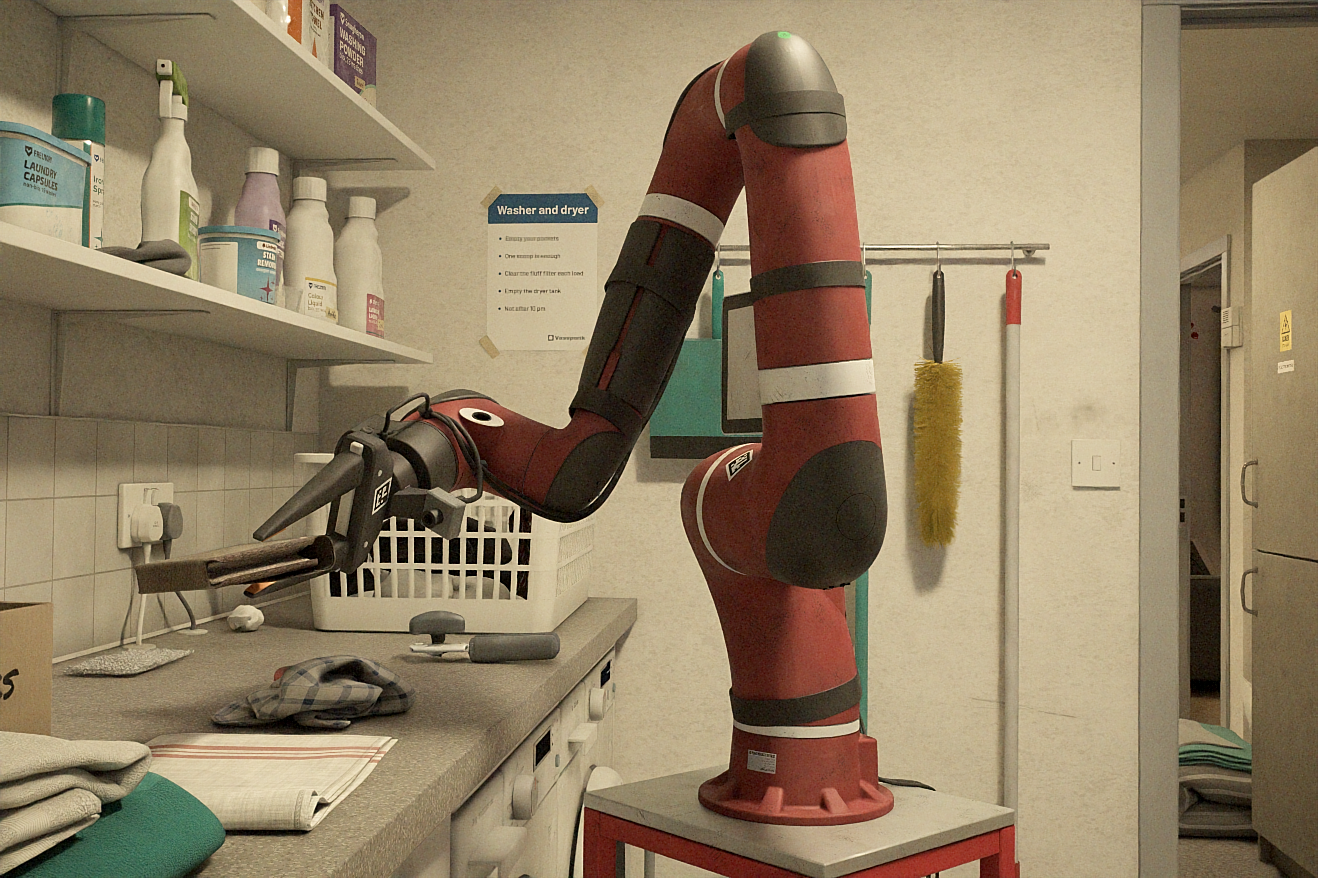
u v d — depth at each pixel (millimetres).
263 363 2319
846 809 1380
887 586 2484
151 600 1901
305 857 857
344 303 2317
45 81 1635
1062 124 2472
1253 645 4034
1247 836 4243
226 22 1674
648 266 1342
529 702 1460
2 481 1538
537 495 1333
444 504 1224
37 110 1618
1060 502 2457
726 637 1458
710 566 1406
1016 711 2389
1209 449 9103
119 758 764
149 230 1624
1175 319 2431
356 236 2338
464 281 2573
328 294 2209
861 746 1440
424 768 1107
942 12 2497
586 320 2547
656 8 2549
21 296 1515
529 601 1948
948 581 2474
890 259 2497
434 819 1068
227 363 2170
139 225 1873
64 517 1671
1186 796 4253
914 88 2499
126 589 1829
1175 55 2441
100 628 1761
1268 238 3938
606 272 2547
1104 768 2440
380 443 1188
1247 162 5053
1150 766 2418
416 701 1413
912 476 2484
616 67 2554
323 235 2192
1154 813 2416
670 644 2520
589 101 2557
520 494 1325
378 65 2598
